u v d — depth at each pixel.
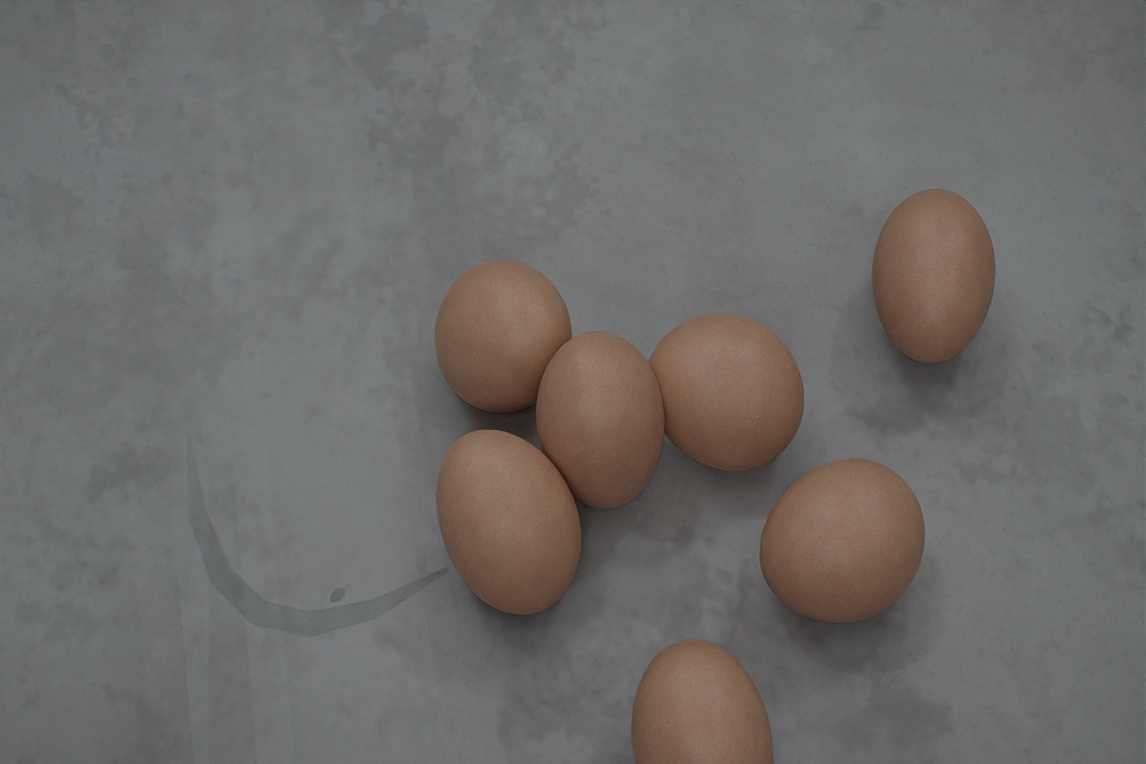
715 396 0.651
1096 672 0.649
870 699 0.645
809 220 0.735
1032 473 0.684
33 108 0.761
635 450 0.643
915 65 0.769
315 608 0.661
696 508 0.678
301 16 0.782
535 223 0.735
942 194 0.690
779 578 0.635
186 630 0.658
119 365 0.706
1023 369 0.704
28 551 0.672
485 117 0.758
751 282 0.722
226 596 0.663
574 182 0.743
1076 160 0.747
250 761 0.636
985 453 0.688
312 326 0.714
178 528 0.675
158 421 0.695
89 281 0.723
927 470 0.685
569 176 0.745
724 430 0.654
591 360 0.639
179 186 0.743
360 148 0.751
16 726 0.642
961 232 0.678
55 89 0.765
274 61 0.771
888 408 0.697
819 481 0.636
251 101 0.762
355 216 0.736
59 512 0.679
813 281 0.722
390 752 0.637
